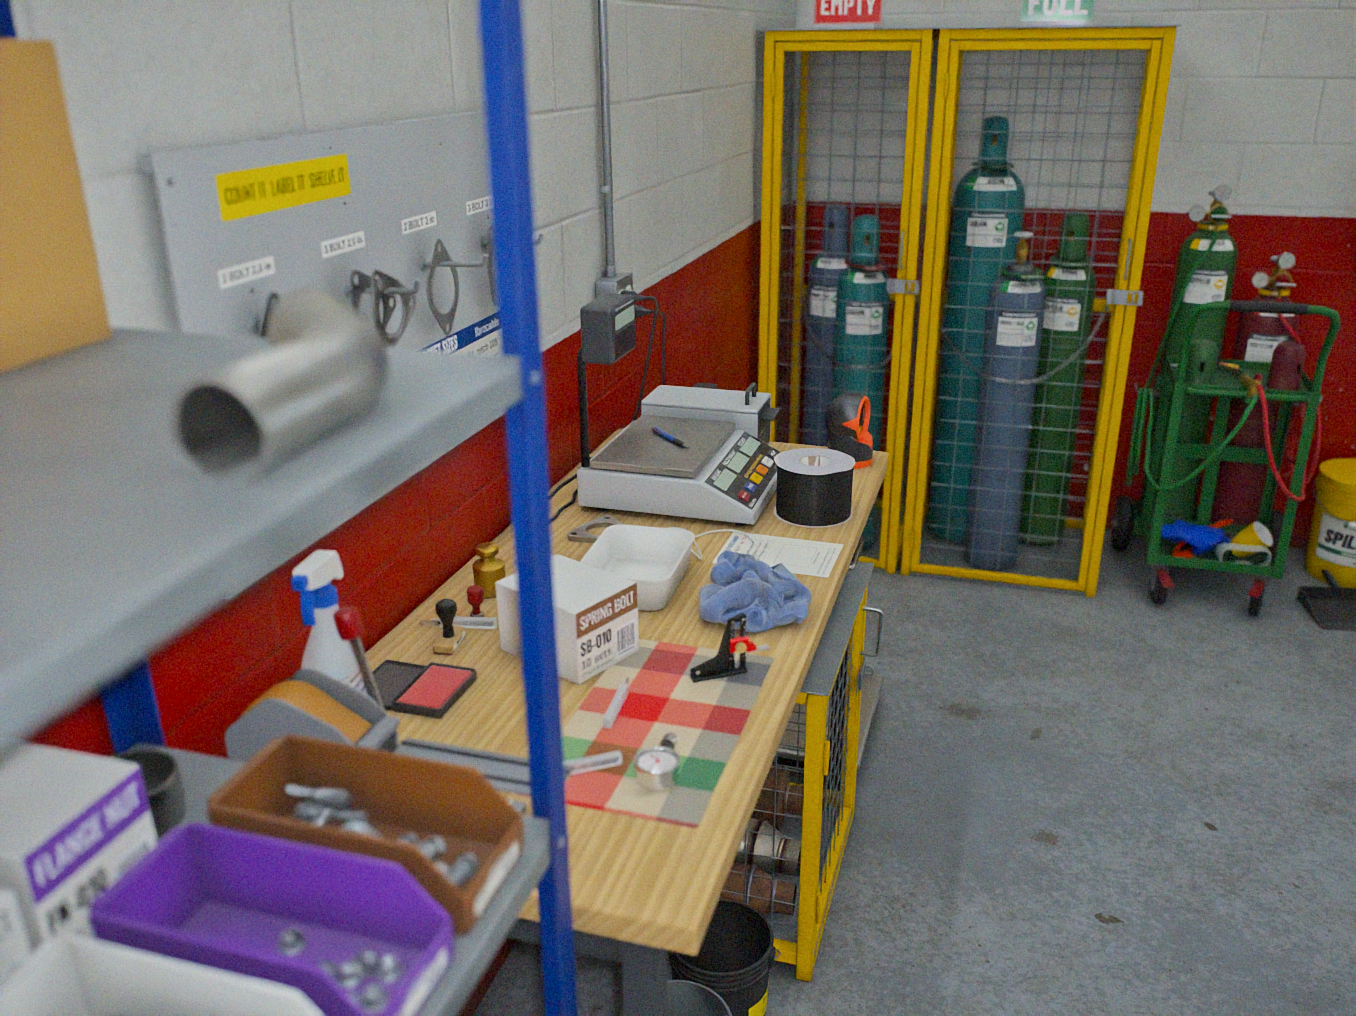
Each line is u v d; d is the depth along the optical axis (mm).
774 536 2054
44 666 479
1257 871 2563
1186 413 3868
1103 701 3224
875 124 4066
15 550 579
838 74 4041
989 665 3414
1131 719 3138
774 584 1760
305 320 808
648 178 2679
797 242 4246
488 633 1726
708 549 2006
